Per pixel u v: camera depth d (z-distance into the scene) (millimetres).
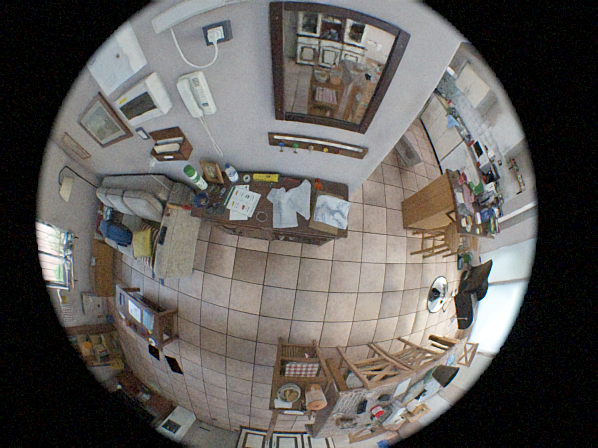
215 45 237
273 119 603
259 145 781
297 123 611
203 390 1081
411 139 2206
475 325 797
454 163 1580
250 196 994
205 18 145
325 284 1599
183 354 1273
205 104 484
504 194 631
